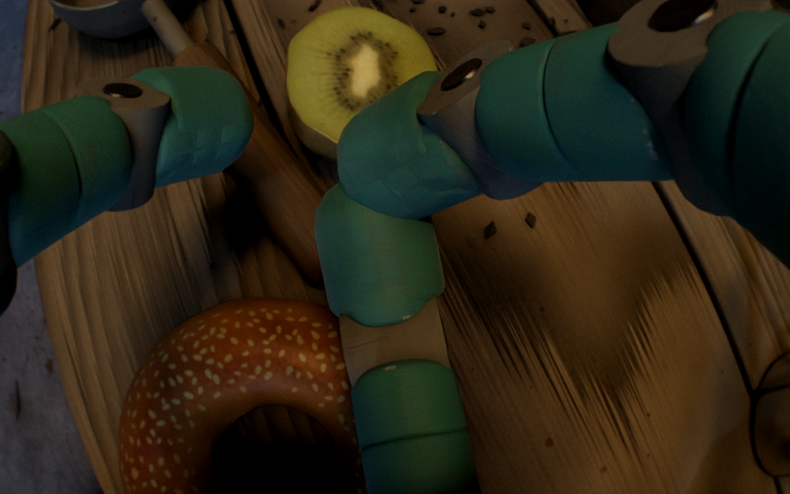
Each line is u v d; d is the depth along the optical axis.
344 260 0.097
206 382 0.125
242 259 0.169
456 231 0.182
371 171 0.089
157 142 0.081
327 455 0.152
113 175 0.069
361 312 0.096
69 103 0.063
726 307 0.186
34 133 0.052
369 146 0.088
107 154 0.066
